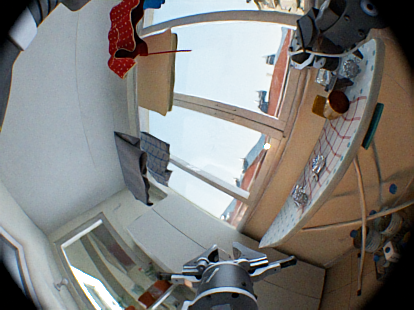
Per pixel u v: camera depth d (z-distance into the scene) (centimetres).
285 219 53.3
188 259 86.9
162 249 91.0
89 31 73.0
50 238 86.8
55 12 36.5
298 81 56.1
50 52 54.5
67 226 109.9
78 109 100.1
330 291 46.1
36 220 75.9
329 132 39.4
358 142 20.2
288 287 63.5
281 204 83.7
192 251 93.0
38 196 79.2
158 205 127.2
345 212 55.9
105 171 150.5
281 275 73.5
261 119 73.0
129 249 115.9
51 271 50.8
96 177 141.3
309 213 33.7
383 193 36.1
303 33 15.1
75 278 68.1
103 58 98.8
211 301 7.3
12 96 39.5
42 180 82.6
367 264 31.0
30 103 57.1
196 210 128.0
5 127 40.3
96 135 126.7
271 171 80.1
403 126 21.5
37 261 41.6
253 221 103.5
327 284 55.4
